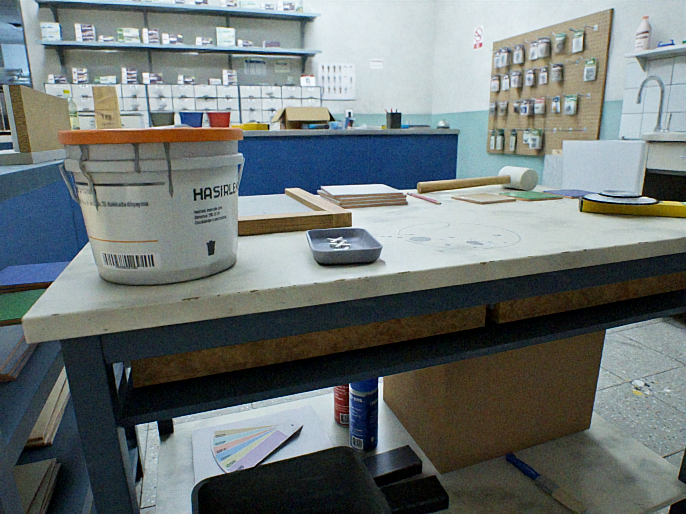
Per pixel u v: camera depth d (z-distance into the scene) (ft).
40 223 6.855
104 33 12.284
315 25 14.143
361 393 3.146
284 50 13.205
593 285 2.035
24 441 1.568
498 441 3.166
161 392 1.666
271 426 3.483
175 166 1.363
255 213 2.580
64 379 3.177
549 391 3.220
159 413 1.552
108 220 1.403
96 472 1.459
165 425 3.480
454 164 9.085
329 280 1.513
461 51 14.183
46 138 2.483
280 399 5.098
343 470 2.757
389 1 14.741
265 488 2.610
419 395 3.246
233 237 1.654
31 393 1.725
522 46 11.453
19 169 1.846
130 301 1.336
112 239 1.424
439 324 2.033
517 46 11.620
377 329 1.927
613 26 9.112
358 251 1.659
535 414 3.230
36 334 1.237
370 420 3.211
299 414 3.658
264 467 2.600
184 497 2.872
